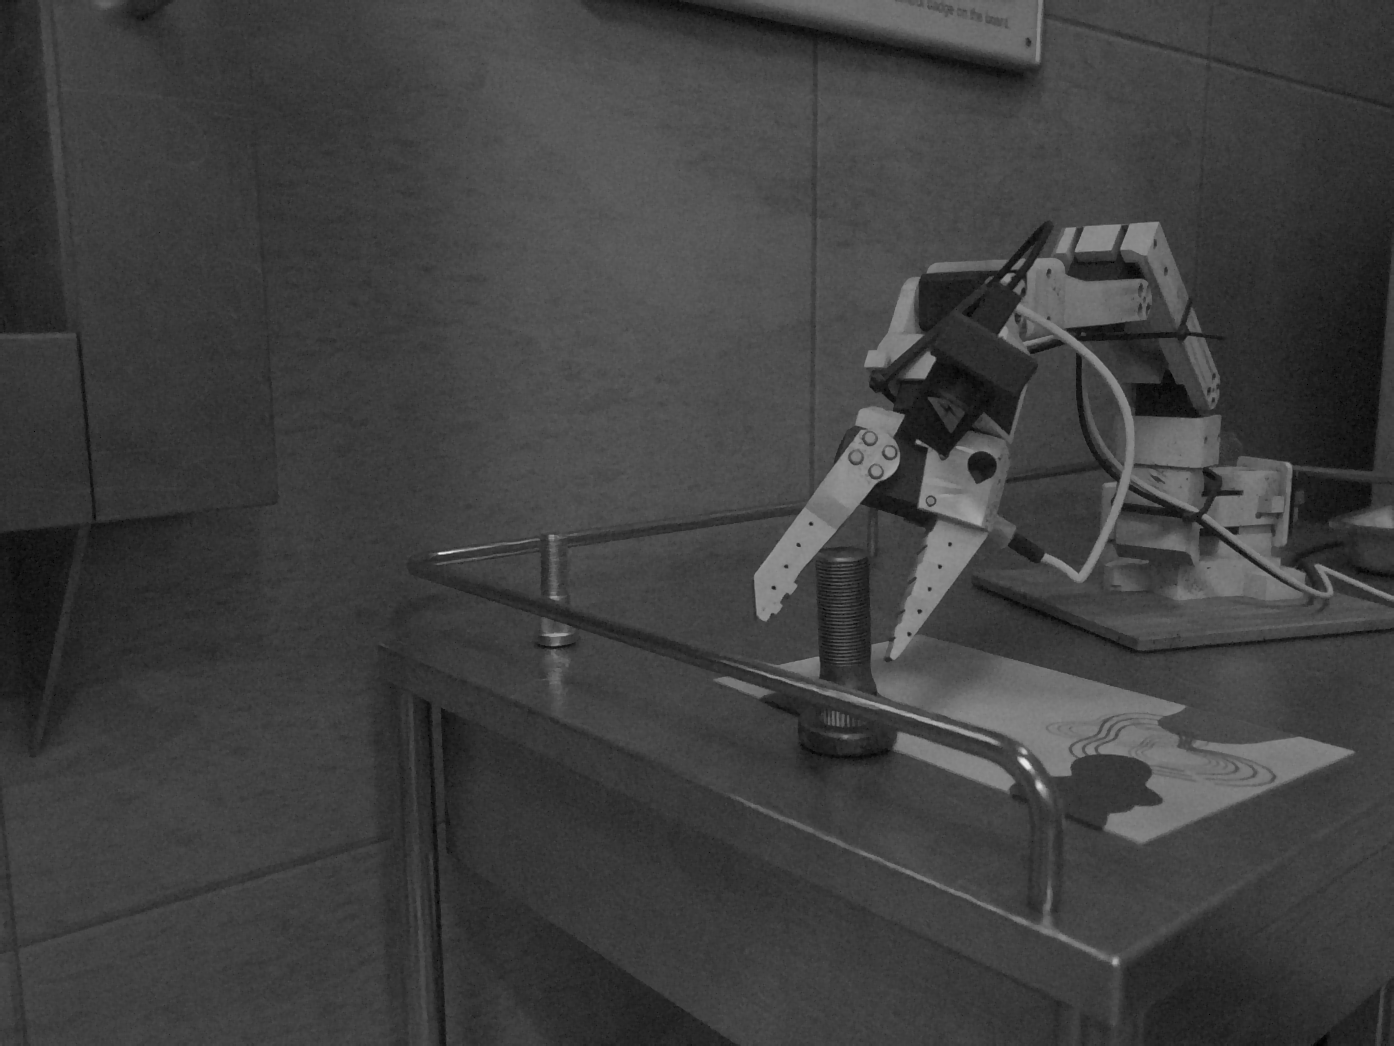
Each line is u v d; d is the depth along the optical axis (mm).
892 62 996
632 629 510
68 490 445
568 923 606
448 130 752
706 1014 526
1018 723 532
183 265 461
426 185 747
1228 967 443
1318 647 656
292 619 725
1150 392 708
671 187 867
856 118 977
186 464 471
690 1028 979
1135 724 529
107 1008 682
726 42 883
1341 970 514
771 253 936
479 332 782
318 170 703
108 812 670
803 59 933
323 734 746
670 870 535
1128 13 1202
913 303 535
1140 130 1240
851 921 451
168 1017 705
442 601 788
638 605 768
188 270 463
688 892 526
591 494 854
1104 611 705
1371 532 824
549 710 559
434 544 779
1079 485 1246
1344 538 853
